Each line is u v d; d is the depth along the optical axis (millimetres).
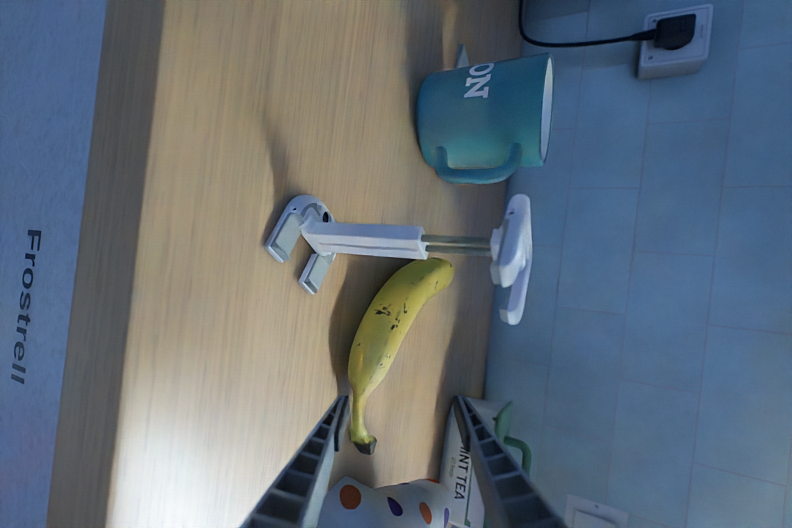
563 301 637
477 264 550
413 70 299
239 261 165
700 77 572
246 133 161
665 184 584
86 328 137
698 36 543
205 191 147
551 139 659
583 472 611
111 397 128
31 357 203
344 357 250
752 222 537
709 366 549
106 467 127
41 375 198
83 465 133
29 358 204
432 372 416
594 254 621
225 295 160
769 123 534
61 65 206
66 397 140
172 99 132
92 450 131
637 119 604
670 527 559
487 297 635
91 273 138
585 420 614
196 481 156
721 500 535
